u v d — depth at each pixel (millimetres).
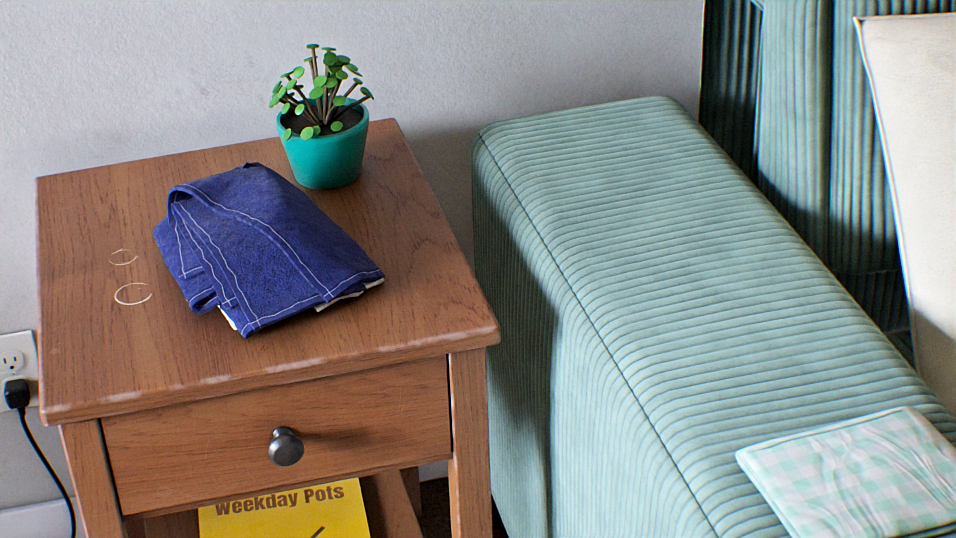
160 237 1429
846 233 1438
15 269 1720
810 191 1429
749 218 1400
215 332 1342
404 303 1357
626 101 1637
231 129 1681
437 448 1394
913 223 1303
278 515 1746
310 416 1342
